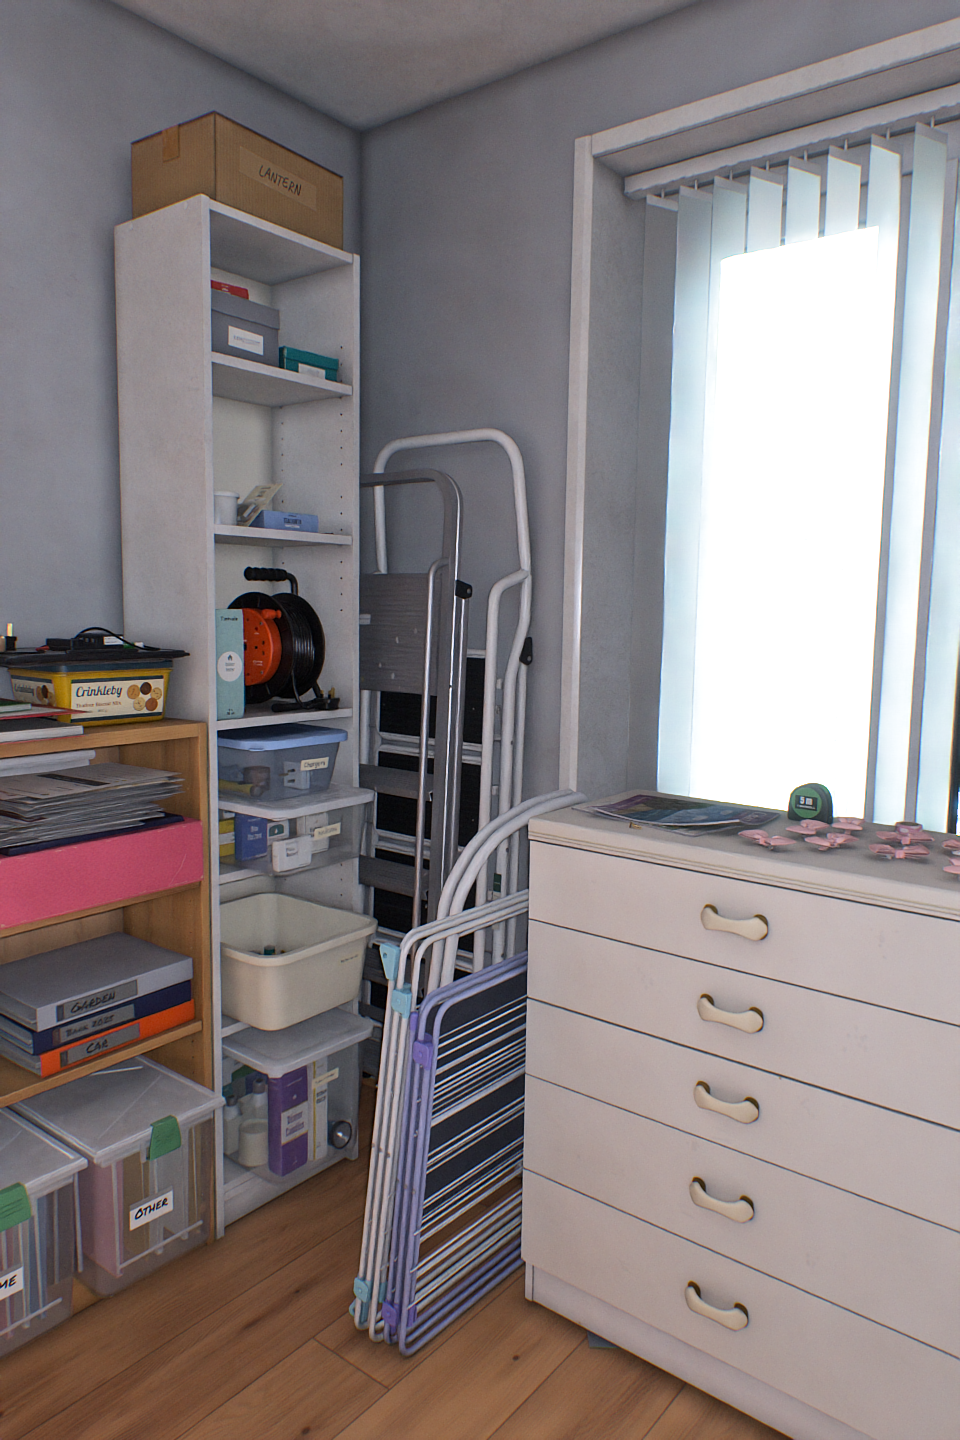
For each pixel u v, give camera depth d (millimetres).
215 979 1991
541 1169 1804
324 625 2263
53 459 1953
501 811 2277
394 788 2260
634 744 2279
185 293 1869
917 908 1364
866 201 2029
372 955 2390
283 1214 2138
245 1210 2132
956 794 2029
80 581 2018
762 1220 1545
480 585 2383
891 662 1925
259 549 2322
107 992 1824
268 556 2344
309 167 2030
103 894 1763
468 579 2404
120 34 1988
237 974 2026
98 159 1974
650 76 2014
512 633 2336
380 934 2685
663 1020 1624
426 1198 1796
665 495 2248
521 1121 2003
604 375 2202
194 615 1930
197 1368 1706
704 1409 1636
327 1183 2255
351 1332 1796
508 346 2279
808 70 1809
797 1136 1499
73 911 1722
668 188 2155
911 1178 1400
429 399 2433
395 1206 1694
